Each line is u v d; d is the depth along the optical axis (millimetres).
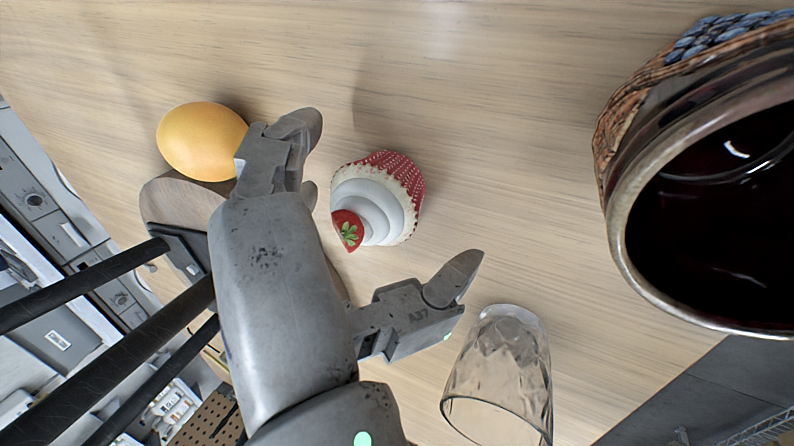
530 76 168
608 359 263
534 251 232
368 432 85
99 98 356
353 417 86
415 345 141
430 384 426
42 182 1199
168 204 359
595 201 192
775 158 138
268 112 261
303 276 105
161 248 394
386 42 189
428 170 229
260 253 104
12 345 1703
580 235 209
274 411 90
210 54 251
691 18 132
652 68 123
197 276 439
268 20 213
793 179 132
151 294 1733
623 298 223
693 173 155
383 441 85
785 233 121
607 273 217
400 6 174
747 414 1338
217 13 226
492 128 192
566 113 171
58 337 1459
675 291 113
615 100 136
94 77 337
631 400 281
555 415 345
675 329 220
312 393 93
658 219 145
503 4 155
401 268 308
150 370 2500
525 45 161
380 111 217
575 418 332
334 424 83
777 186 136
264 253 105
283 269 104
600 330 249
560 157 186
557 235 216
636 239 125
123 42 286
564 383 306
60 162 518
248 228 109
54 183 1230
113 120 371
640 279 108
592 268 220
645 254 122
